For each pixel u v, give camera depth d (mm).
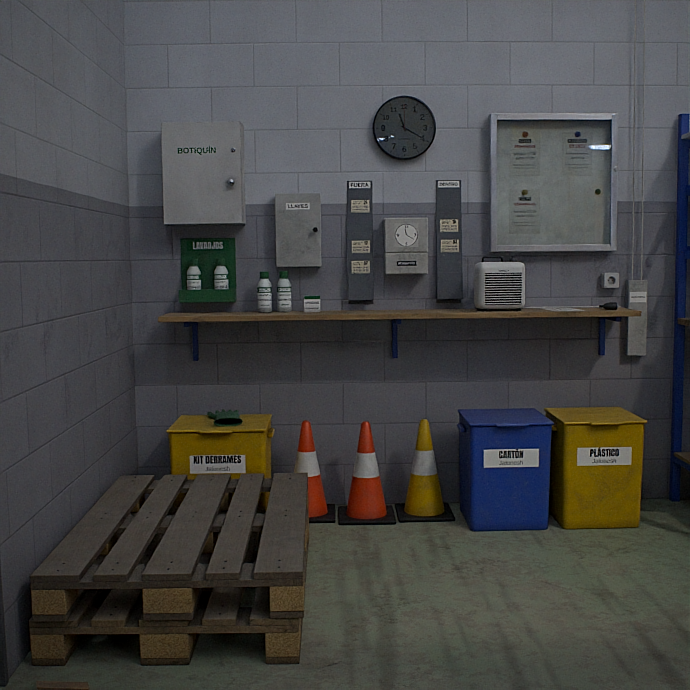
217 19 4042
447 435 4258
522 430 3784
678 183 4114
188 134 3945
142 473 4253
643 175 4118
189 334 4188
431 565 3419
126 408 4029
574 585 3184
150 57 4055
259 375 4214
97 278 3553
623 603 3008
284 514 3137
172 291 4166
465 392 4238
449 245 4138
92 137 3492
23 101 2694
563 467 3822
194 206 3978
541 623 2857
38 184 2834
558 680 2464
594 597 3067
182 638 2577
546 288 4194
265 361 4207
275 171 4118
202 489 3490
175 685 2463
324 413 4237
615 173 4087
